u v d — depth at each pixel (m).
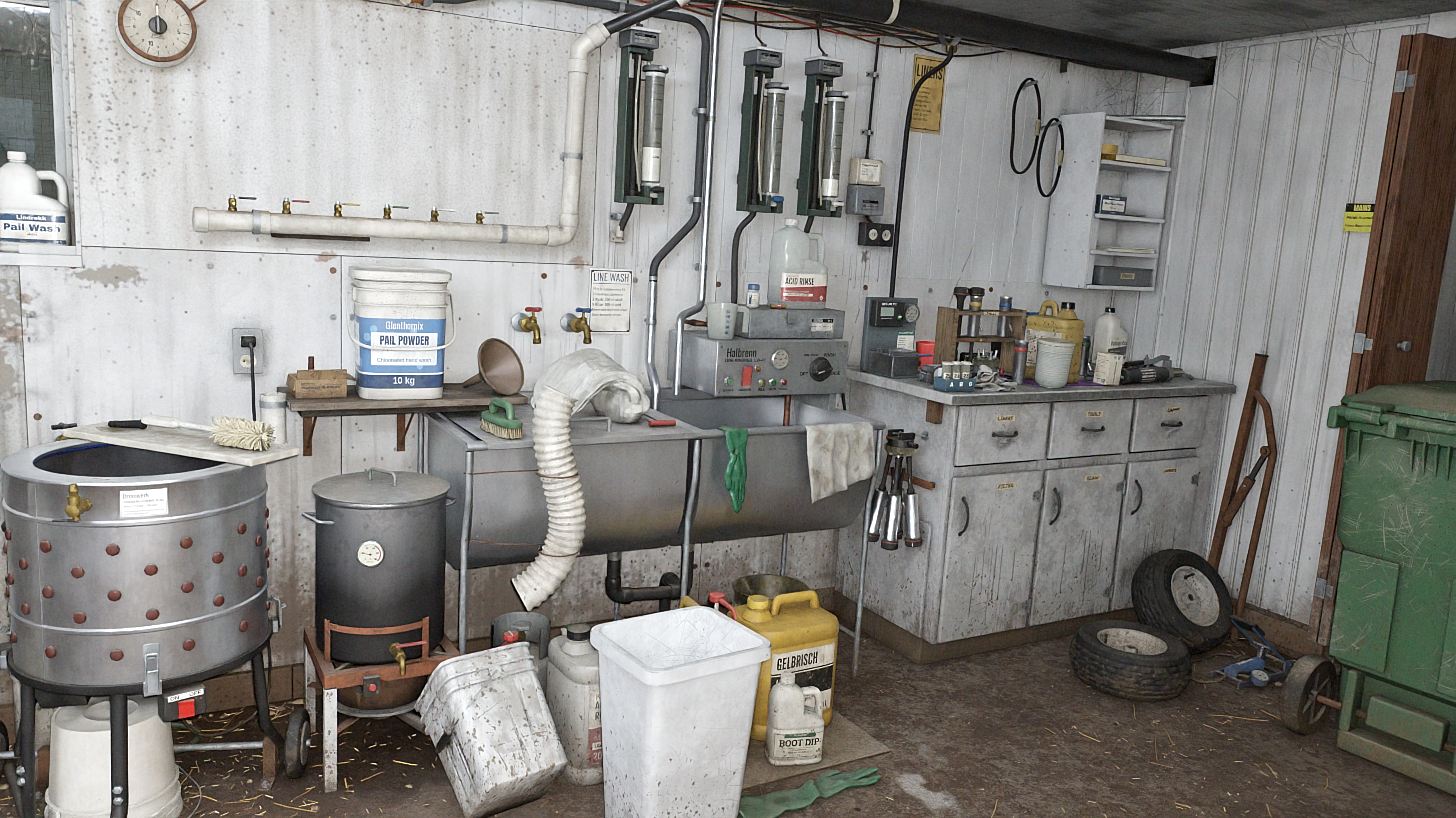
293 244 2.909
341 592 2.613
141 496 2.151
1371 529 3.041
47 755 2.548
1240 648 3.960
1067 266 4.214
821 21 3.576
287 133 2.854
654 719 2.218
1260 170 3.951
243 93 2.785
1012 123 4.066
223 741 2.835
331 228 2.853
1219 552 4.063
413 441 3.168
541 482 2.820
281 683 3.072
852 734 3.077
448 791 2.658
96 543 2.140
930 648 3.632
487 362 3.085
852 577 3.909
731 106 3.500
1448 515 2.877
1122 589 3.965
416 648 2.689
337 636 2.636
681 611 2.522
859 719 3.190
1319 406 3.782
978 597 3.592
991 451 3.504
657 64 3.346
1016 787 2.847
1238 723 3.321
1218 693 3.540
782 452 3.192
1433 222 3.398
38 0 2.615
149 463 2.604
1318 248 3.773
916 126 3.884
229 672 3.019
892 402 3.697
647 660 2.480
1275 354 3.926
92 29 2.599
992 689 3.463
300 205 2.901
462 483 2.814
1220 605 3.878
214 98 2.754
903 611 3.657
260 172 2.838
